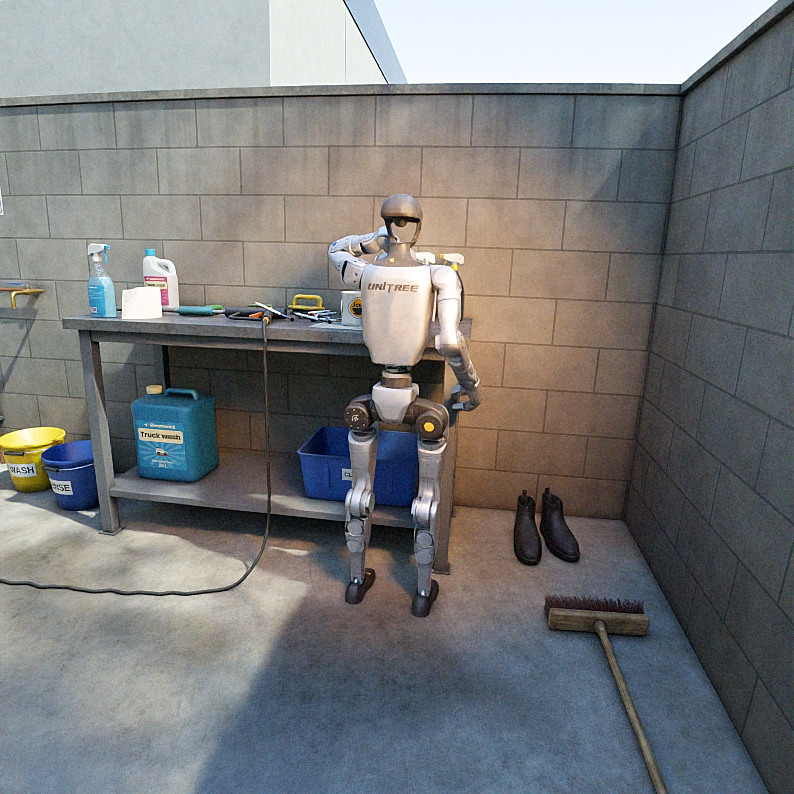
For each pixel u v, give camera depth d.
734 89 1.580
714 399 1.614
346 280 1.592
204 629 1.656
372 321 1.549
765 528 1.283
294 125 2.240
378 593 1.871
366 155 2.228
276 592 1.856
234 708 1.367
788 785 1.097
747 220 1.469
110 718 1.316
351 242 1.679
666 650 1.620
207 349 2.552
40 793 1.114
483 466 2.492
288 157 2.277
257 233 2.378
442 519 1.955
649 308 2.212
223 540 2.182
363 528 1.771
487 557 2.120
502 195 2.189
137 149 2.363
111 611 1.719
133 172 2.392
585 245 2.189
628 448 2.370
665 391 2.037
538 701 1.420
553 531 2.178
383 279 1.508
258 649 1.581
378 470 2.045
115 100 2.313
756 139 1.437
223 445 2.668
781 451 1.240
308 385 2.521
